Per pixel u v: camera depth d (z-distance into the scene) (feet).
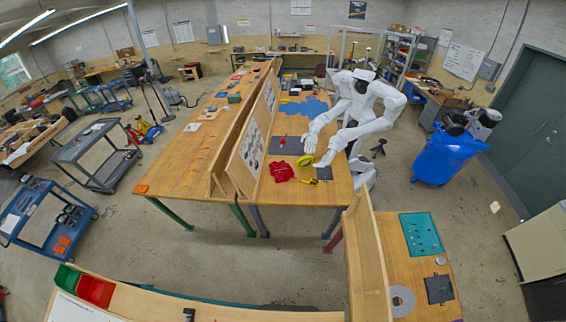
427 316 1.832
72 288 1.727
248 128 3.872
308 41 16.386
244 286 4.512
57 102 11.786
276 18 14.668
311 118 6.034
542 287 2.523
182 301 2.123
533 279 2.973
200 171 4.268
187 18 14.333
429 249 2.713
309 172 4.237
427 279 2.289
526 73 5.451
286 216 6.379
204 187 3.903
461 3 7.100
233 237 5.740
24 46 10.928
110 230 5.557
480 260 4.498
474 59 7.725
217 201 3.681
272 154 4.701
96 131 6.381
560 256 2.452
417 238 2.904
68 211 4.994
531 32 3.995
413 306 1.978
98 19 12.856
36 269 3.595
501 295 3.342
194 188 3.876
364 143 9.494
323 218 6.295
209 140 5.196
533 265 3.215
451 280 2.221
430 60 11.744
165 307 2.007
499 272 3.988
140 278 4.370
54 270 3.829
